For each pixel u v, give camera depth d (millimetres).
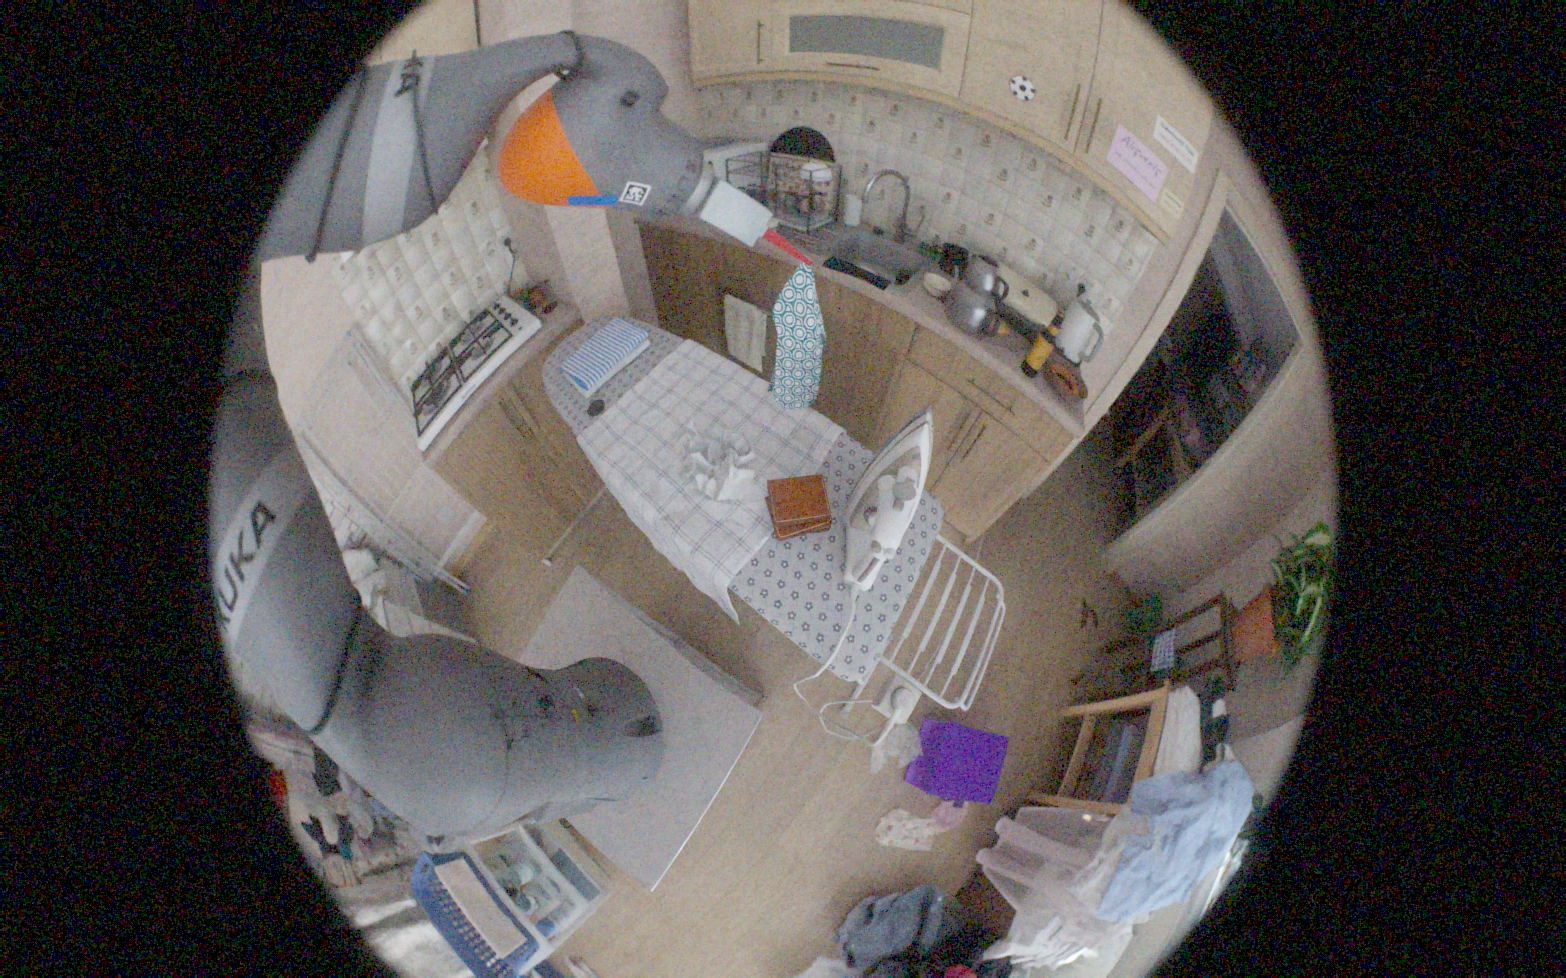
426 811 78
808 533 621
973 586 1468
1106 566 1424
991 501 1240
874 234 1213
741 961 658
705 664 1185
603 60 99
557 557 1504
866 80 603
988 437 1069
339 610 76
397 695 101
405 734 91
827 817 1030
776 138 1171
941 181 931
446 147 62
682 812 410
